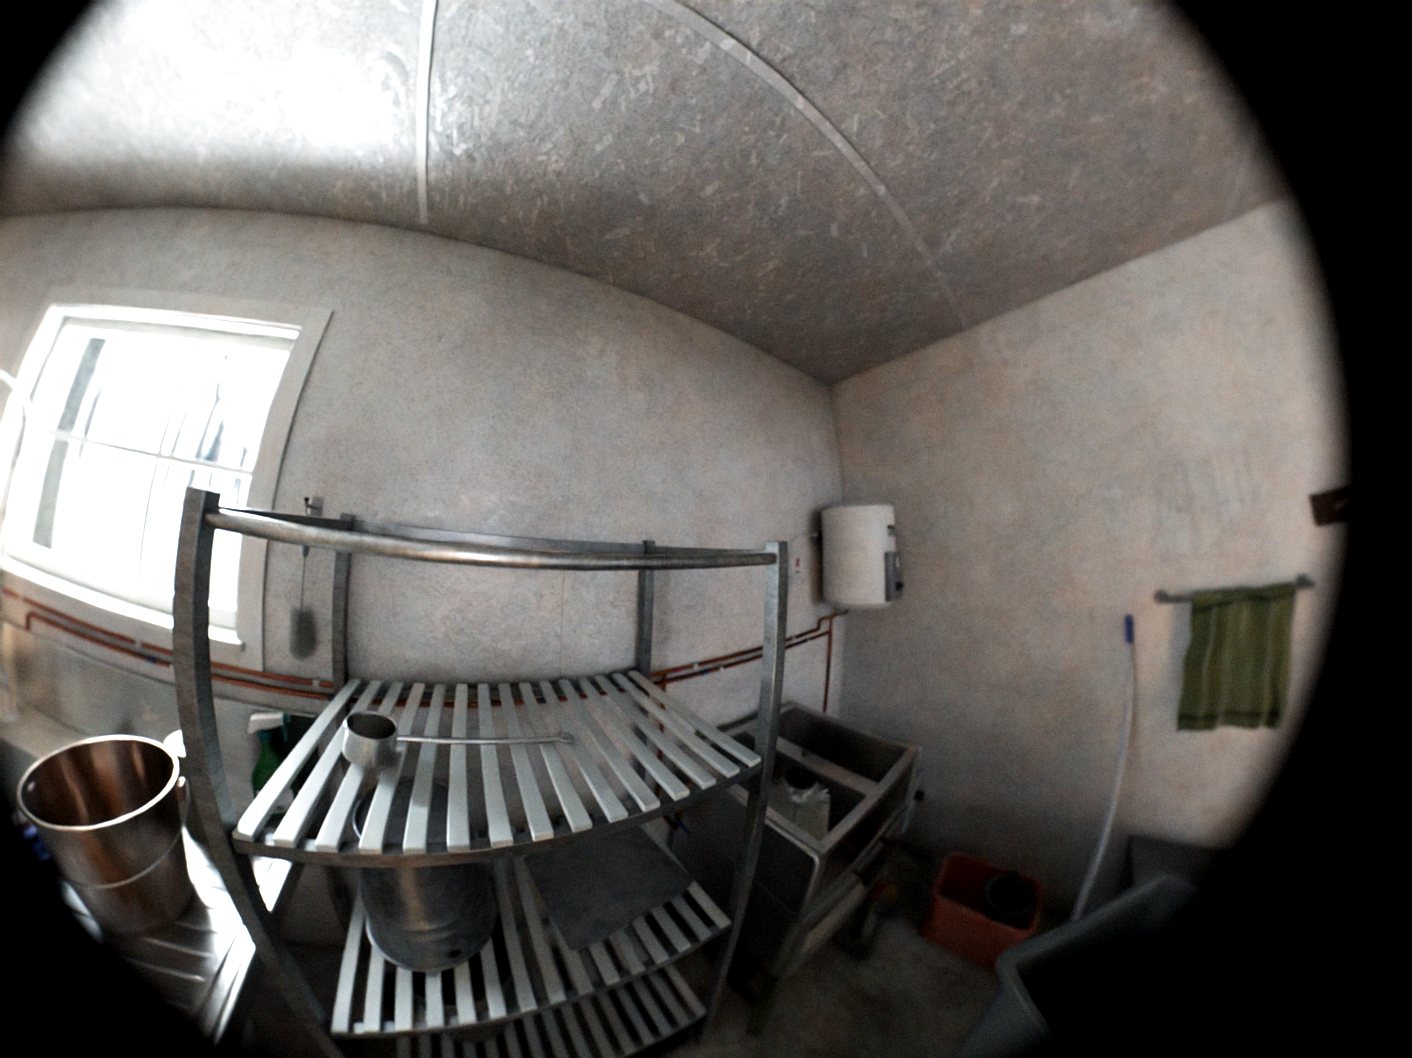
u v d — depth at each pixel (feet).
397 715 1.859
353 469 2.117
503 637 2.432
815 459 4.996
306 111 1.105
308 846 0.439
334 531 0.815
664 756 2.815
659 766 1.363
